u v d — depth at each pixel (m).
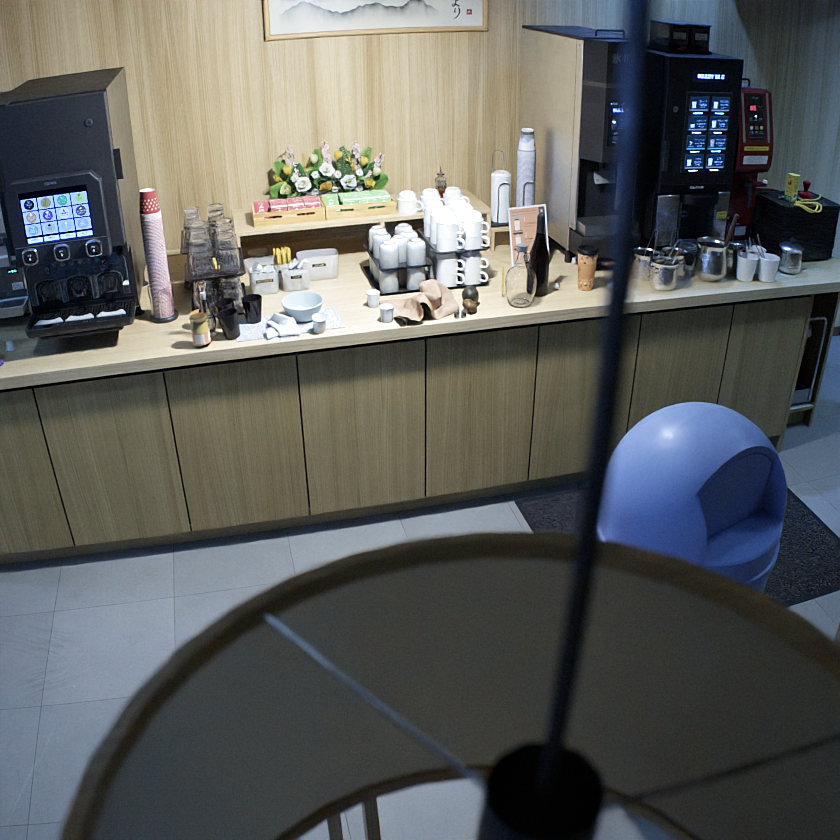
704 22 3.513
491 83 3.471
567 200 3.165
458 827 2.003
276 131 3.382
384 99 3.412
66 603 2.801
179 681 0.298
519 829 0.260
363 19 3.219
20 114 2.299
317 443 2.948
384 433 2.988
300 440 2.927
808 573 2.777
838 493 3.199
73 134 2.366
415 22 3.266
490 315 2.838
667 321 3.027
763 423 3.390
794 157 3.948
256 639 0.336
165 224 3.464
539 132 3.334
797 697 0.307
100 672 2.512
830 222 3.220
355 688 0.285
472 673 0.403
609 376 0.151
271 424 2.872
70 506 2.853
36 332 2.596
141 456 2.821
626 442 1.864
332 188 3.359
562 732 0.201
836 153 3.989
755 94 3.045
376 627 0.374
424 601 0.375
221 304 2.815
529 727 0.421
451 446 3.078
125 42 3.072
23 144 2.343
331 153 3.476
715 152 3.070
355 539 3.108
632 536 1.776
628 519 1.778
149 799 0.293
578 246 3.127
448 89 3.446
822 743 0.248
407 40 3.311
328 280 3.178
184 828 0.324
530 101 3.374
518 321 2.854
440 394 2.961
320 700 0.380
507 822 0.256
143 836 0.289
